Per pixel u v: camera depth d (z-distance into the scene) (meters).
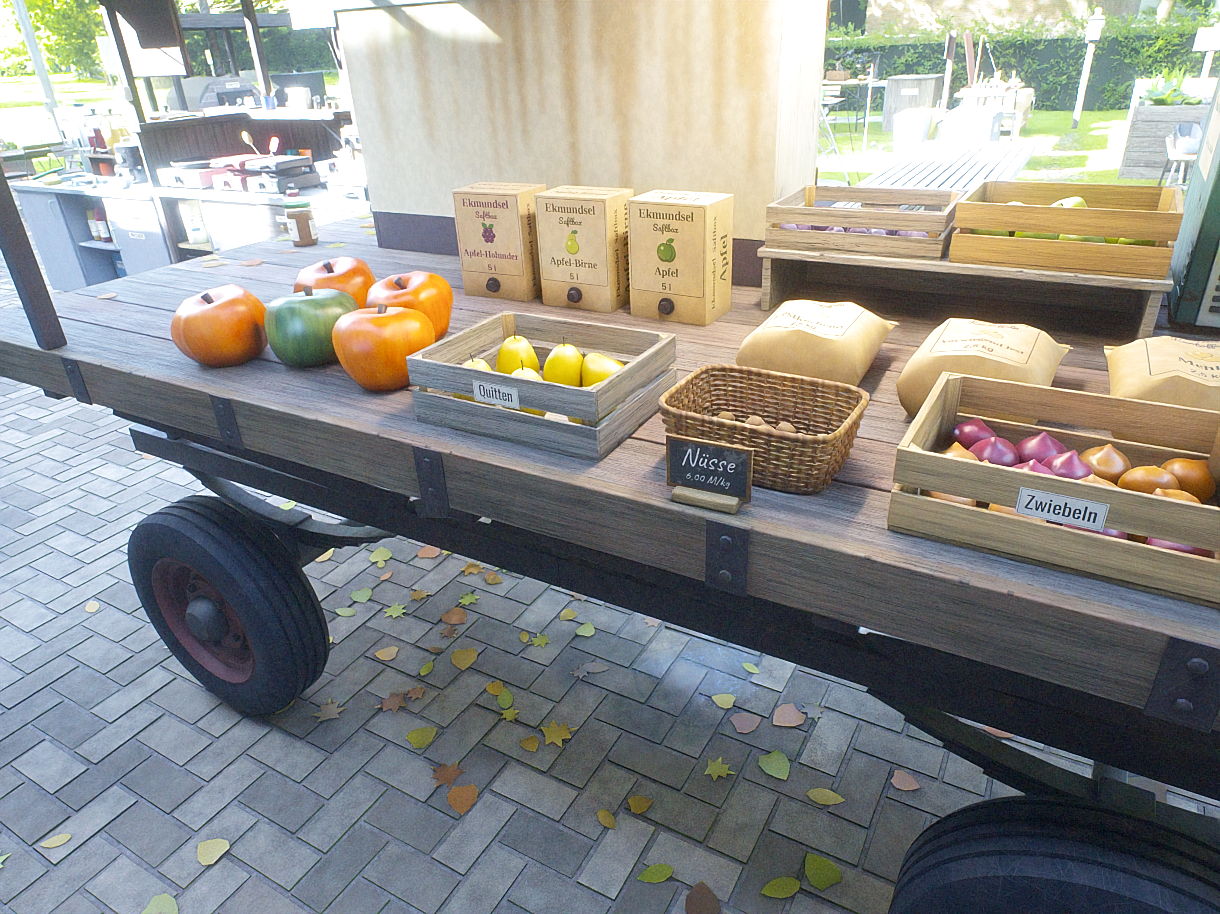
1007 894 1.095
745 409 1.347
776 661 2.273
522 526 1.248
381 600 2.609
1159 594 0.871
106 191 5.107
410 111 2.273
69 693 2.291
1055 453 1.066
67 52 44.836
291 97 5.060
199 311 1.580
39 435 3.896
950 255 1.571
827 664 1.475
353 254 2.501
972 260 1.557
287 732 2.125
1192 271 1.510
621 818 1.839
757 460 1.087
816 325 1.348
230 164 4.464
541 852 1.775
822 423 1.202
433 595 2.623
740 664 2.270
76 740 2.132
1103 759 1.277
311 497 2.098
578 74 1.974
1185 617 0.840
